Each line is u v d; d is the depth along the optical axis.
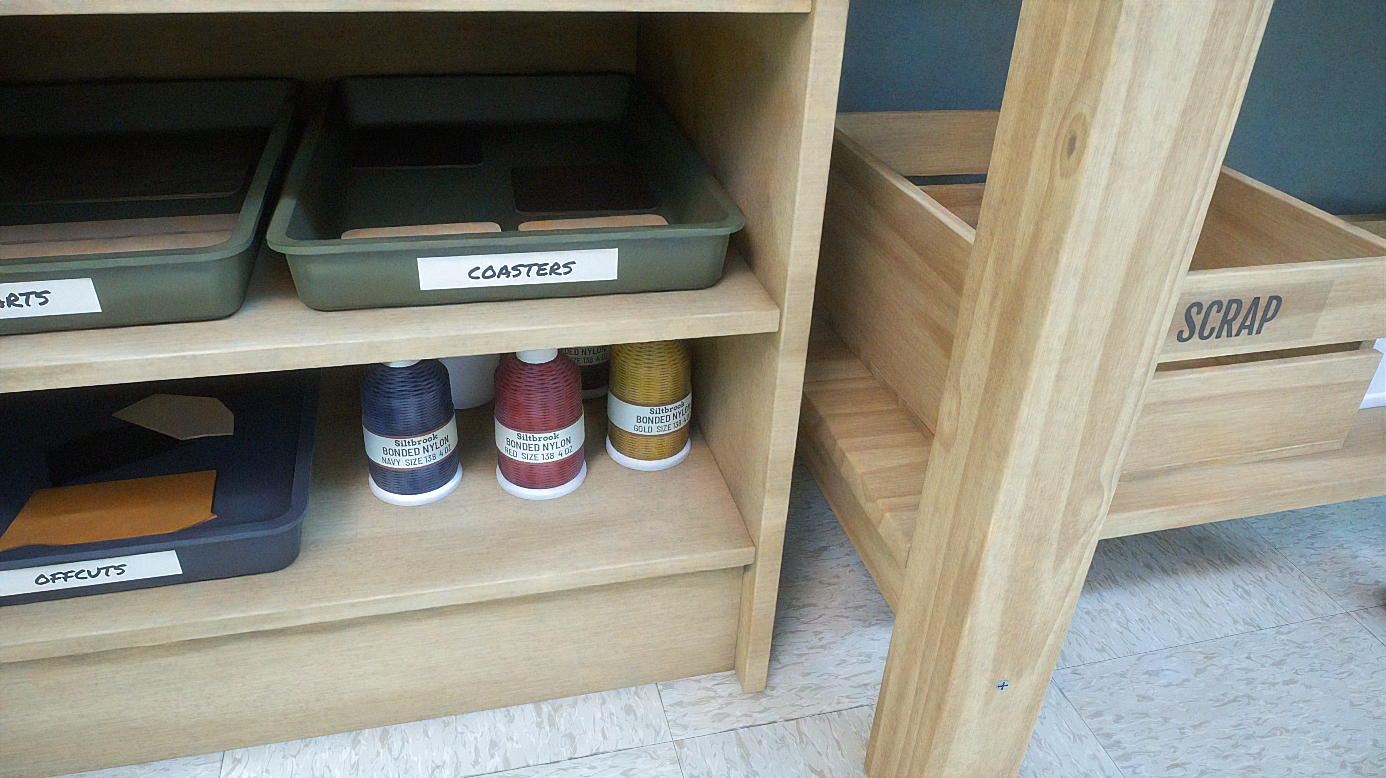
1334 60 1.129
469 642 0.661
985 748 0.578
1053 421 0.452
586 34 0.870
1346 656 0.787
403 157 0.748
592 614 0.677
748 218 0.611
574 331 0.538
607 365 0.806
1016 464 0.460
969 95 1.031
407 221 0.642
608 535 0.659
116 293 0.491
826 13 0.478
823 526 0.902
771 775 0.664
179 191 0.662
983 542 0.487
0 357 0.474
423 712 0.683
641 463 0.724
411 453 0.655
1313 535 0.926
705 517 0.682
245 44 0.803
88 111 0.756
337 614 0.595
